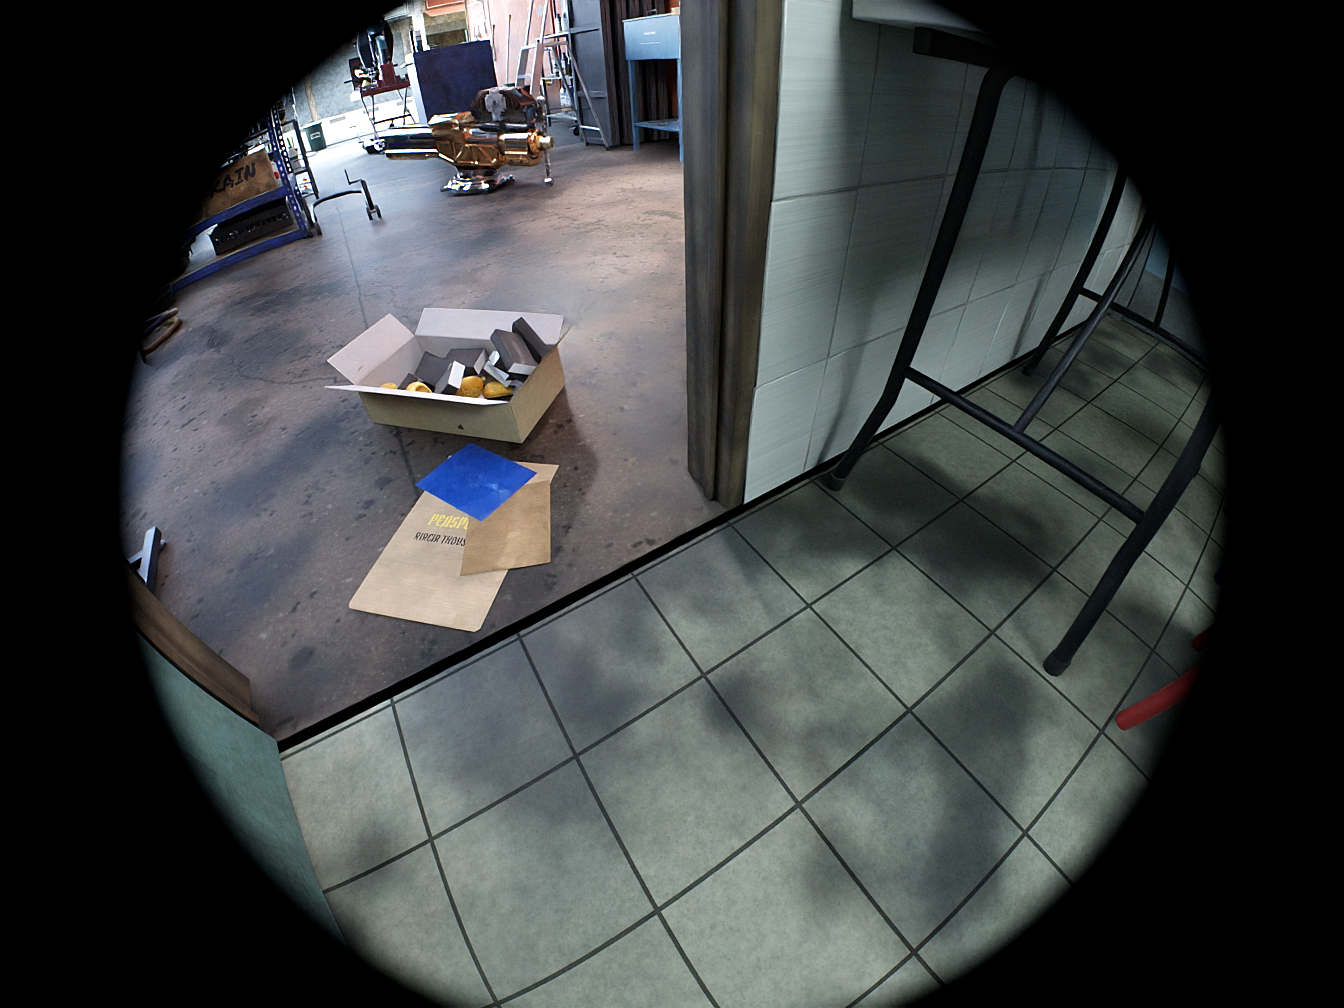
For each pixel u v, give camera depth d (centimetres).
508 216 234.5
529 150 259.5
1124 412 107.3
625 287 161.8
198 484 99.9
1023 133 69.8
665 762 59.3
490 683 67.2
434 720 63.4
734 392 70.7
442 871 50.5
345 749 60.3
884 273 72.1
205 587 79.2
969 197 53.3
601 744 61.1
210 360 145.8
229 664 63.1
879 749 59.1
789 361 72.2
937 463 96.0
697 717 63.2
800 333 69.8
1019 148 71.6
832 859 50.8
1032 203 83.8
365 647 71.2
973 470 94.3
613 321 144.1
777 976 43.0
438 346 122.0
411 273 184.5
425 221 241.2
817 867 50.4
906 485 91.9
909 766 57.4
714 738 61.2
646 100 359.4
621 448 102.4
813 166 53.4
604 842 53.1
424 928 46.1
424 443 106.1
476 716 63.8
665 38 270.3
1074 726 58.6
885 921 45.9
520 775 58.5
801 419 83.4
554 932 46.5
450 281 174.7
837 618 72.7
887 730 60.7
